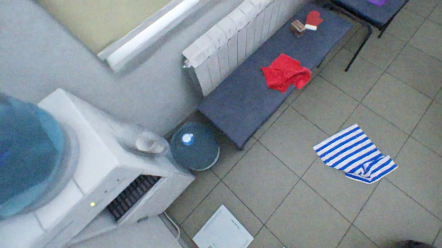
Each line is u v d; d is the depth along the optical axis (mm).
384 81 1549
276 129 1449
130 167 523
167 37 826
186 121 1515
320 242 1168
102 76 716
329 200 1250
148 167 634
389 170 1292
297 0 1609
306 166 1337
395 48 1661
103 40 615
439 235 1148
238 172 1348
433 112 1430
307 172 1322
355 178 1287
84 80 674
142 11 649
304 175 1316
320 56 1153
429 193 1233
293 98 1537
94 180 455
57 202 441
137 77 848
